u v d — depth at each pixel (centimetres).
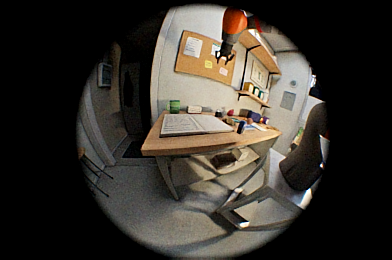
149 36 53.9
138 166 84.3
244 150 104.4
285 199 11.0
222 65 56.1
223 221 44.5
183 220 42.9
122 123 116.2
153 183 71.6
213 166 93.5
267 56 43.6
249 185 87.0
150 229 24.0
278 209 39.5
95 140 34.8
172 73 48.9
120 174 59.1
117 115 95.5
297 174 13.8
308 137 12.9
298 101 49.9
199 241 24.6
